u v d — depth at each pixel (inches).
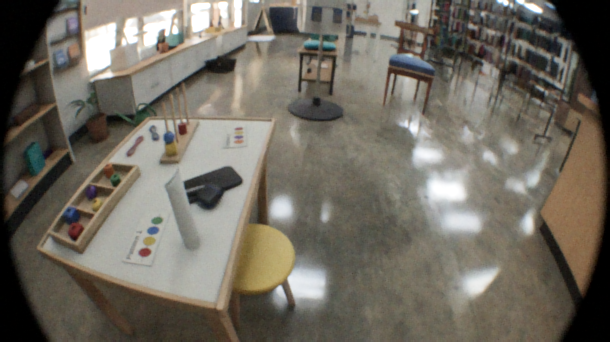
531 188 63.59
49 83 44.17
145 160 28.07
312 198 55.28
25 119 38.30
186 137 31.51
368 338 32.04
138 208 21.80
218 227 21.06
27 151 40.52
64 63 53.07
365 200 55.67
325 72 114.96
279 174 61.17
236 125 35.54
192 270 17.49
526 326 29.43
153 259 17.70
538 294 34.21
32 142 44.21
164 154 28.23
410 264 42.63
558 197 41.39
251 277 27.02
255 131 34.49
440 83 151.21
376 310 35.71
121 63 75.03
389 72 93.96
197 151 30.03
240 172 27.20
